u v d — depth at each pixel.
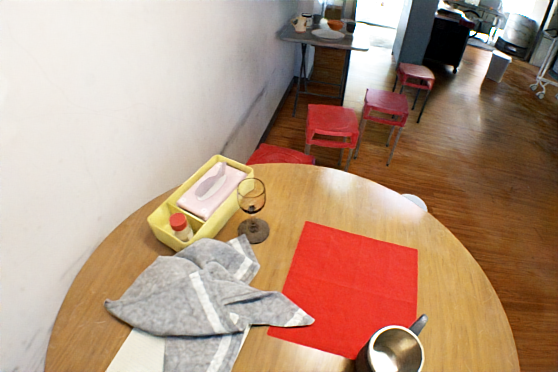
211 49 1.032
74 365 0.401
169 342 0.449
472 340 0.452
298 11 2.468
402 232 0.660
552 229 1.540
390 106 1.743
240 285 0.524
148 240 0.627
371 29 5.024
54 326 0.449
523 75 3.972
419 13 2.872
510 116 2.739
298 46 2.706
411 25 2.994
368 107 1.742
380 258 0.605
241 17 1.238
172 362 0.413
